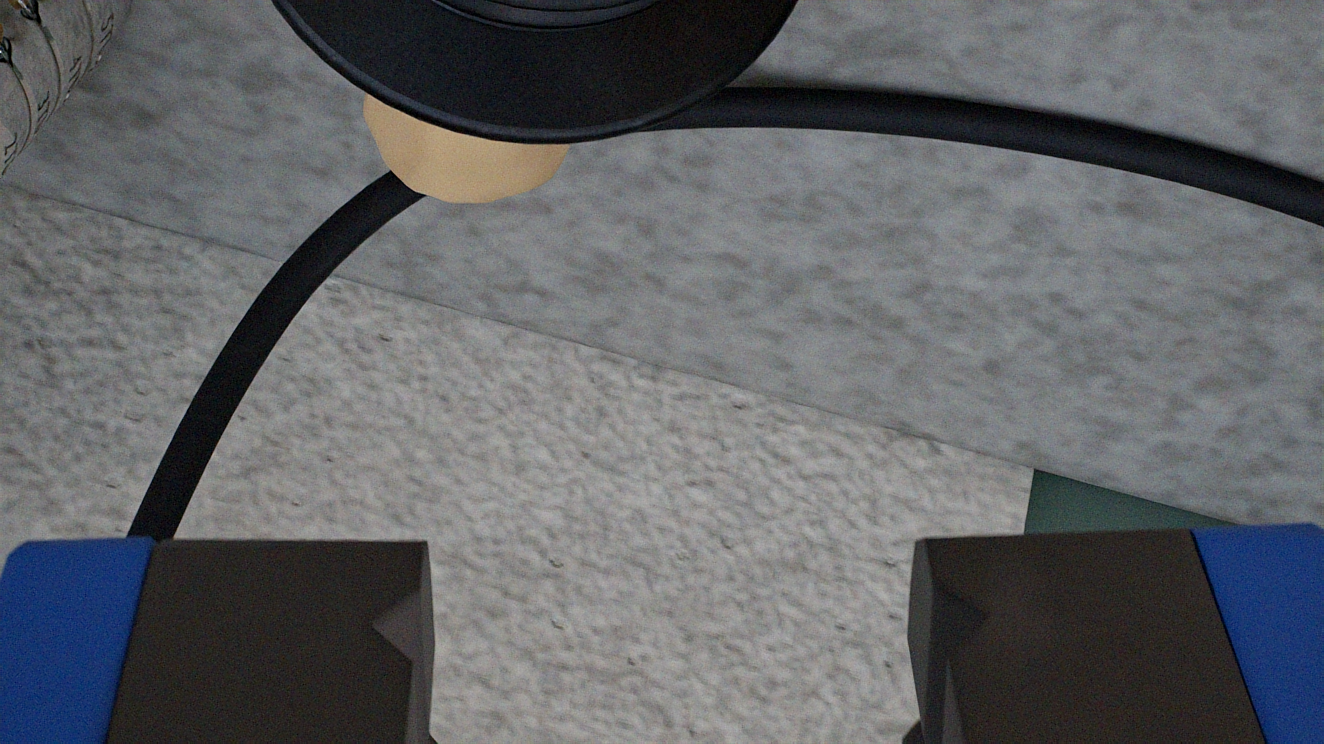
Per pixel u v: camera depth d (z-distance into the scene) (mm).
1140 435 489
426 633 103
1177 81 415
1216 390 474
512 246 482
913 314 474
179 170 484
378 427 492
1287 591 99
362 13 339
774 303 480
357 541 104
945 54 420
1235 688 94
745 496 497
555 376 503
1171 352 468
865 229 458
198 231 498
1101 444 493
